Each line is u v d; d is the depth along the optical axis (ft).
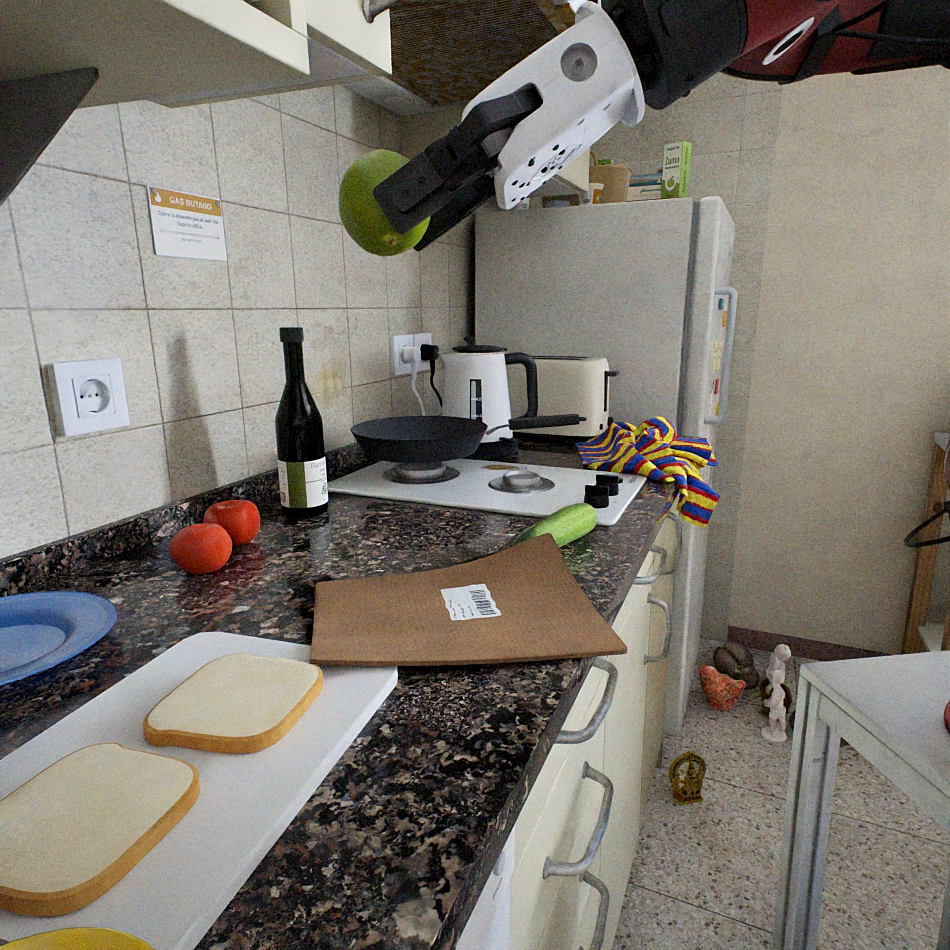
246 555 2.750
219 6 1.428
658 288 5.065
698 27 1.286
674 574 5.533
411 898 1.165
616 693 3.331
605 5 1.410
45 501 2.528
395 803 1.380
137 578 2.532
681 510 4.071
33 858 1.170
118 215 2.699
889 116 6.261
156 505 2.982
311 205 3.770
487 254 5.534
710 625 8.017
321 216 3.859
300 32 1.659
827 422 7.020
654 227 4.980
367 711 1.632
